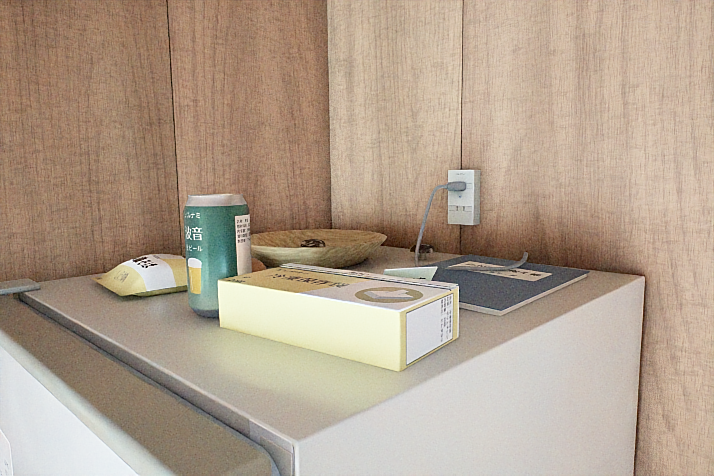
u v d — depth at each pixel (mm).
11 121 713
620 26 706
